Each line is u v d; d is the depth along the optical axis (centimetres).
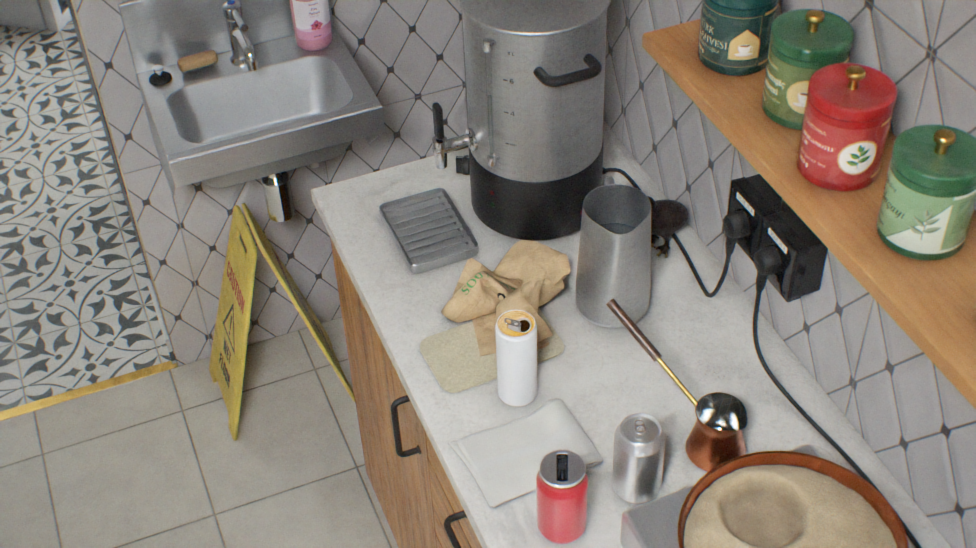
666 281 204.8
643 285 193.8
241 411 307.8
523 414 185.9
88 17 252.0
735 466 162.8
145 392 313.5
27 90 410.0
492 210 210.3
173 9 256.4
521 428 182.9
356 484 290.6
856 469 175.8
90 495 291.3
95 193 370.5
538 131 196.1
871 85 140.7
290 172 294.6
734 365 191.2
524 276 203.9
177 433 303.6
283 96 266.9
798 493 160.6
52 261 349.7
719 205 202.2
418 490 221.2
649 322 198.4
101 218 362.2
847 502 159.5
